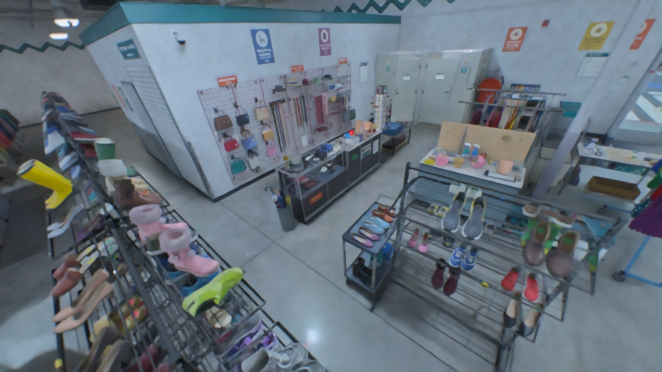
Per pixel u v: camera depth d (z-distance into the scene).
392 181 4.646
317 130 5.866
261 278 2.902
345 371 2.018
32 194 5.255
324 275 2.877
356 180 4.505
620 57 2.580
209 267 1.138
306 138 5.755
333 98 5.848
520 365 1.959
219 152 4.163
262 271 2.992
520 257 2.895
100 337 0.843
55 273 1.191
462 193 1.544
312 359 0.832
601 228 2.615
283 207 3.319
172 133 3.932
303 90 5.220
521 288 2.548
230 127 4.169
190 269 1.140
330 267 2.974
